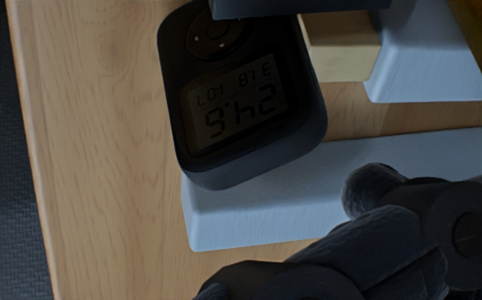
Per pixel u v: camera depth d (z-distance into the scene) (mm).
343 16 302
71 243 399
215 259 433
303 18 298
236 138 257
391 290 140
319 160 365
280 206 352
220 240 363
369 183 201
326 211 360
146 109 336
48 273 739
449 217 146
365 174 203
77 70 313
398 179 200
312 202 354
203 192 351
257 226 359
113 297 445
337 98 353
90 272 422
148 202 385
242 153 255
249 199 350
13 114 839
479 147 377
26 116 328
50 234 390
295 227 366
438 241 145
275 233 366
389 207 150
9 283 730
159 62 318
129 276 431
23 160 808
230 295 137
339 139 375
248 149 254
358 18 303
